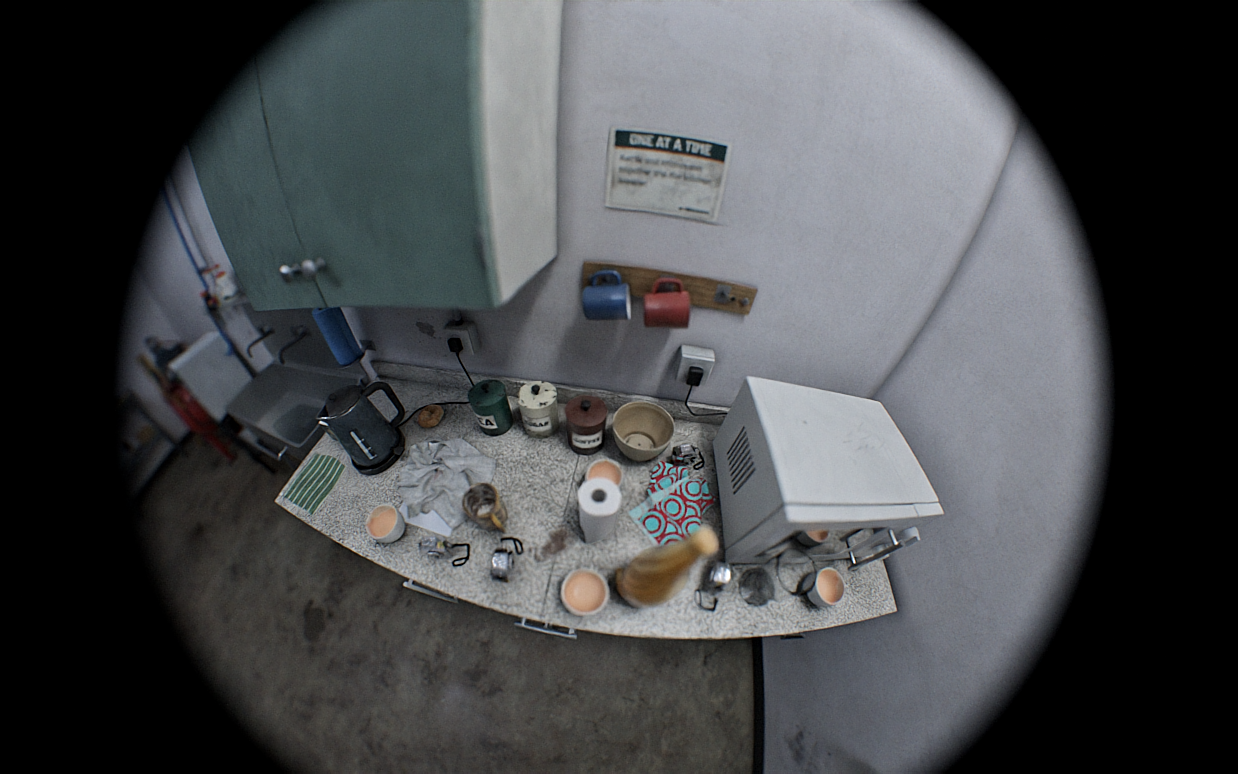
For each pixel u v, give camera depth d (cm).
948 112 17.5
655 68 29.1
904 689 28.2
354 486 57.2
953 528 34.8
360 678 66.4
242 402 77.4
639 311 64.3
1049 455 16.5
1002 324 27.4
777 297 56.2
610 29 24.5
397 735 53.5
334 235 26.8
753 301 57.2
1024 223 17.5
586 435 67.5
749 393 57.9
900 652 35.0
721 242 50.3
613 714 77.9
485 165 23.5
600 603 45.2
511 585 48.2
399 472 61.7
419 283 32.5
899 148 27.2
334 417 48.1
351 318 73.6
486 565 50.4
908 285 45.3
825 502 37.6
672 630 44.0
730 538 54.0
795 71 24.5
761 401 54.6
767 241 48.2
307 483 53.8
